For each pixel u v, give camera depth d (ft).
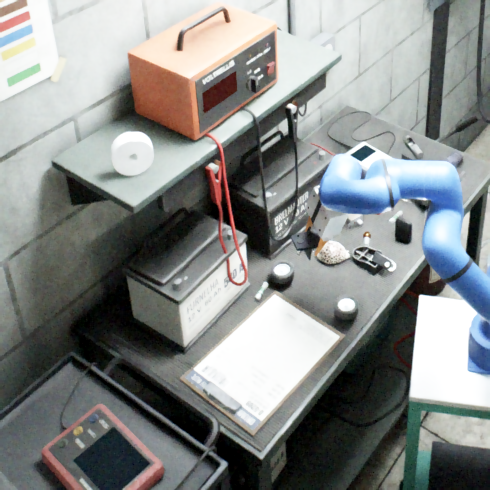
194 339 6.020
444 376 6.044
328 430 7.771
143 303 5.991
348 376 8.307
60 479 4.822
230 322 6.221
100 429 5.041
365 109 9.457
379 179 5.447
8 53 4.973
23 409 5.281
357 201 5.441
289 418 5.545
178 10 6.206
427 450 8.448
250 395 5.654
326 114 8.684
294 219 6.852
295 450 7.580
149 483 4.809
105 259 6.298
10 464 4.955
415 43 10.138
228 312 6.304
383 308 6.420
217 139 5.661
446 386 5.969
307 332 6.146
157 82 5.596
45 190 5.566
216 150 5.677
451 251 5.309
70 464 4.837
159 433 5.172
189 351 5.974
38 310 5.834
